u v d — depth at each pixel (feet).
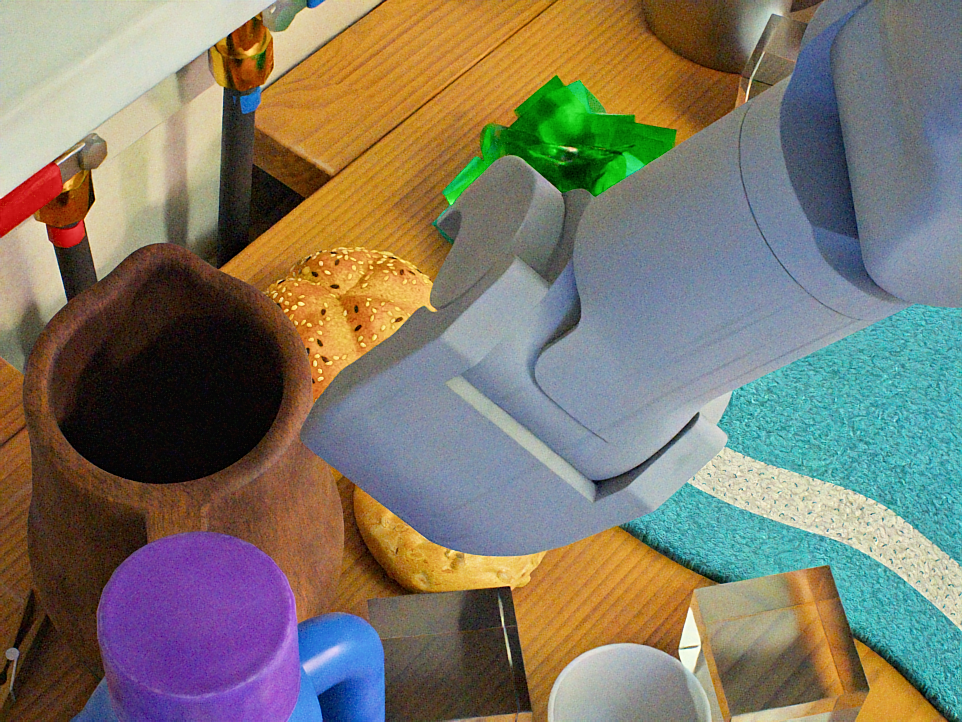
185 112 3.224
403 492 1.854
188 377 2.499
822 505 2.867
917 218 1.305
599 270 1.582
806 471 2.905
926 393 3.018
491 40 3.488
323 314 2.851
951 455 2.939
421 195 3.228
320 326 2.833
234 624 1.696
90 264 2.887
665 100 3.419
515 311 1.626
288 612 1.707
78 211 2.731
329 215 3.185
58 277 3.185
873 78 1.359
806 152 1.440
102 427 2.504
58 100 1.252
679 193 1.513
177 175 3.316
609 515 1.750
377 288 2.891
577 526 1.782
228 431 2.606
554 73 3.442
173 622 1.692
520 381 1.666
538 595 2.750
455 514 1.842
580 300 1.601
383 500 1.920
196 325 2.402
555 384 1.652
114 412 2.498
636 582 2.776
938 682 2.678
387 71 3.416
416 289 2.915
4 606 2.671
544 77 3.434
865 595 2.762
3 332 3.139
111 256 3.286
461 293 1.666
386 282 2.901
